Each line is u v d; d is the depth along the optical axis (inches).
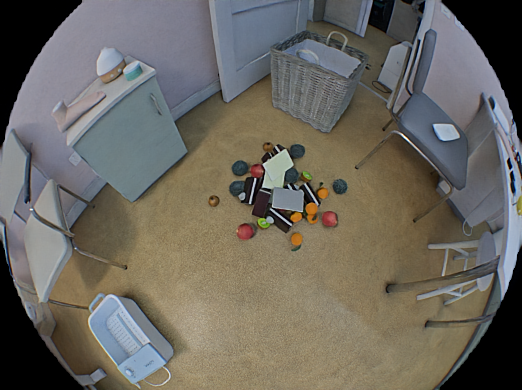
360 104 52.12
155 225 38.26
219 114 49.47
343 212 39.43
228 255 36.30
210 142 45.96
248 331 30.75
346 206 39.92
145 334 24.09
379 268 34.71
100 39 18.57
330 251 36.46
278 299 33.18
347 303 32.38
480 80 17.69
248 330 30.83
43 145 20.75
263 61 49.96
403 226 37.94
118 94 20.97
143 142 30.59
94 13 12.12
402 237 36.98
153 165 36.06
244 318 31.75
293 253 36.45
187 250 36.50
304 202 37.84
